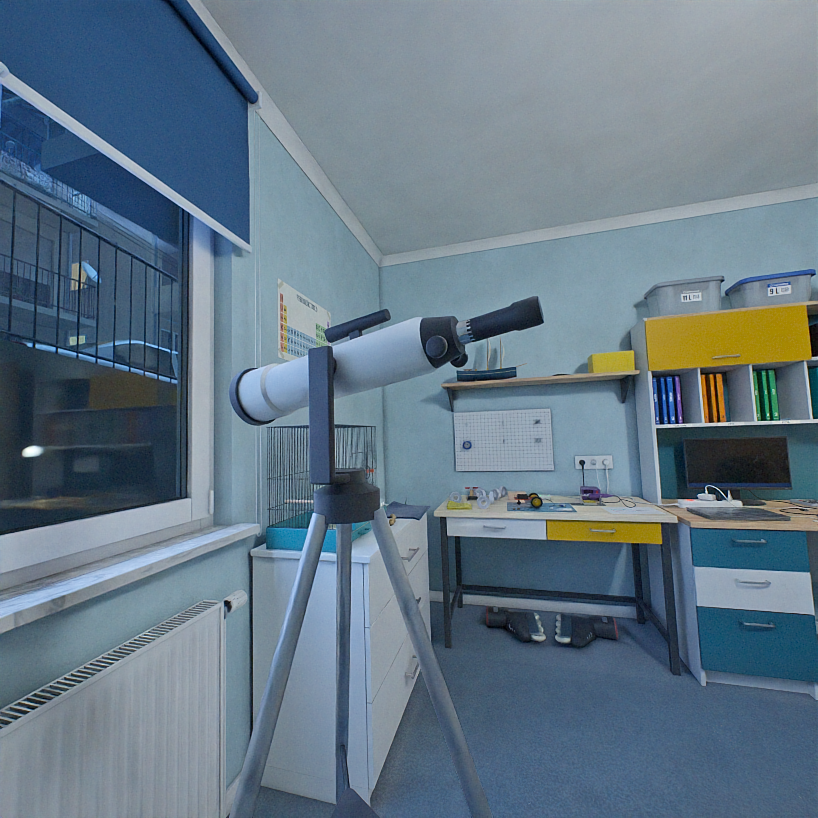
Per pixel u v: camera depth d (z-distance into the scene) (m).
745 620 1.696
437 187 2.156
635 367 2.413
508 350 2.698
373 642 1.262
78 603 0.841
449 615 2.123
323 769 1.251
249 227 1.405
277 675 0.472
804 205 2.279
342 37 1.334
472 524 2.110
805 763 1.326
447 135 1.785
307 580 0.507
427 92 1.558
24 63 0.754
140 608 0.977
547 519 2.008
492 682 1.812
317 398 0.532
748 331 2.069
